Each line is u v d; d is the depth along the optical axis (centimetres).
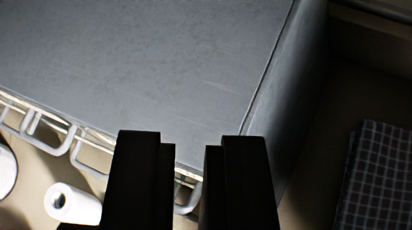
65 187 53.5
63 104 38.4
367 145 45.8
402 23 46.8
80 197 54.4
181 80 36.2
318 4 41.5
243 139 5.8
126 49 38.6
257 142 5.7
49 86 39.5
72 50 40.2
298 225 52.3
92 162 62.3
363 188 44.8
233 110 34.2
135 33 38.9
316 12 41.6
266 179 5.2
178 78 36.3
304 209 52.8
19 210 62.9
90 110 37.5
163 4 39.2
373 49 51.7
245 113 33.8
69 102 38.3
